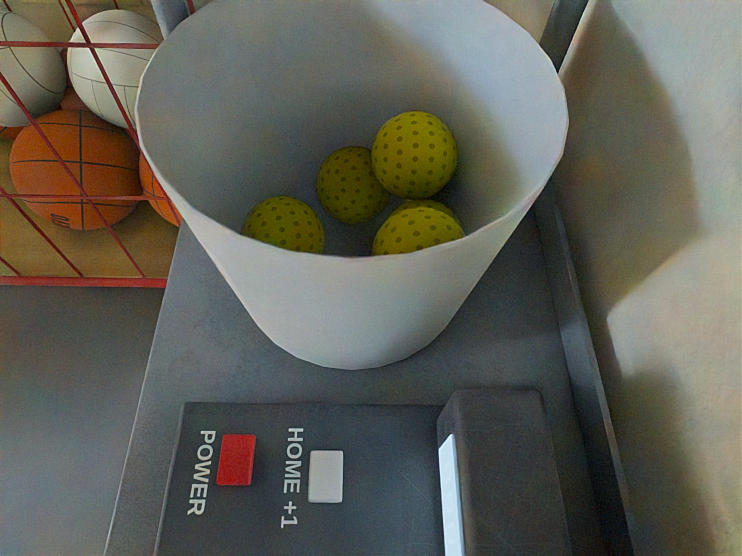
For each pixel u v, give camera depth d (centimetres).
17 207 79.7
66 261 94.0
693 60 30.0
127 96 85.2
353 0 36.3
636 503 35.3
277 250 22.6
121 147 93.2
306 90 41.5
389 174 38.6
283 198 40.6
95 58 55.9
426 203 40.5
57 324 108.5
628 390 36.7
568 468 37.3
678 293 31.2
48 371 103.0
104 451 95.4
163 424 38.0
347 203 42.7
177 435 33.3
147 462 36.6
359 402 39.4
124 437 96.9
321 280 24.6
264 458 32.7
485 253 26.8
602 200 41.1
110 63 82.2
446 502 29.2
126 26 83.1
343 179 42.0
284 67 39.0
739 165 26.3
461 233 33.9
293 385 39.9
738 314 26.2
